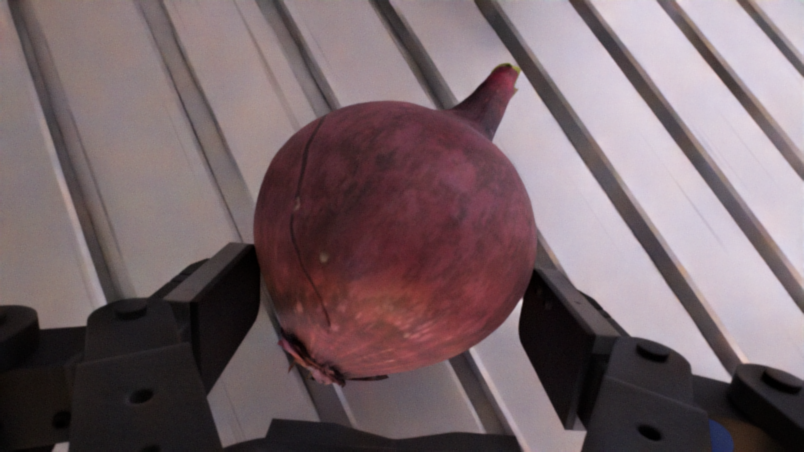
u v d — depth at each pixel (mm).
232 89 166
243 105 164
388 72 178
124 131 155
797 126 197
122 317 68
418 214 81
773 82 205
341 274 84
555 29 197
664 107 193
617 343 77
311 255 86
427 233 81
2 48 159
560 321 94
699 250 169
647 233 174
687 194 177
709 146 187
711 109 194
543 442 139
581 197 170
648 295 160
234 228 150
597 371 80
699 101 194
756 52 210
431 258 82
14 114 151
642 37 203
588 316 88
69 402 66
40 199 143
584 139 183
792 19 222
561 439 140
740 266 169
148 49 167
